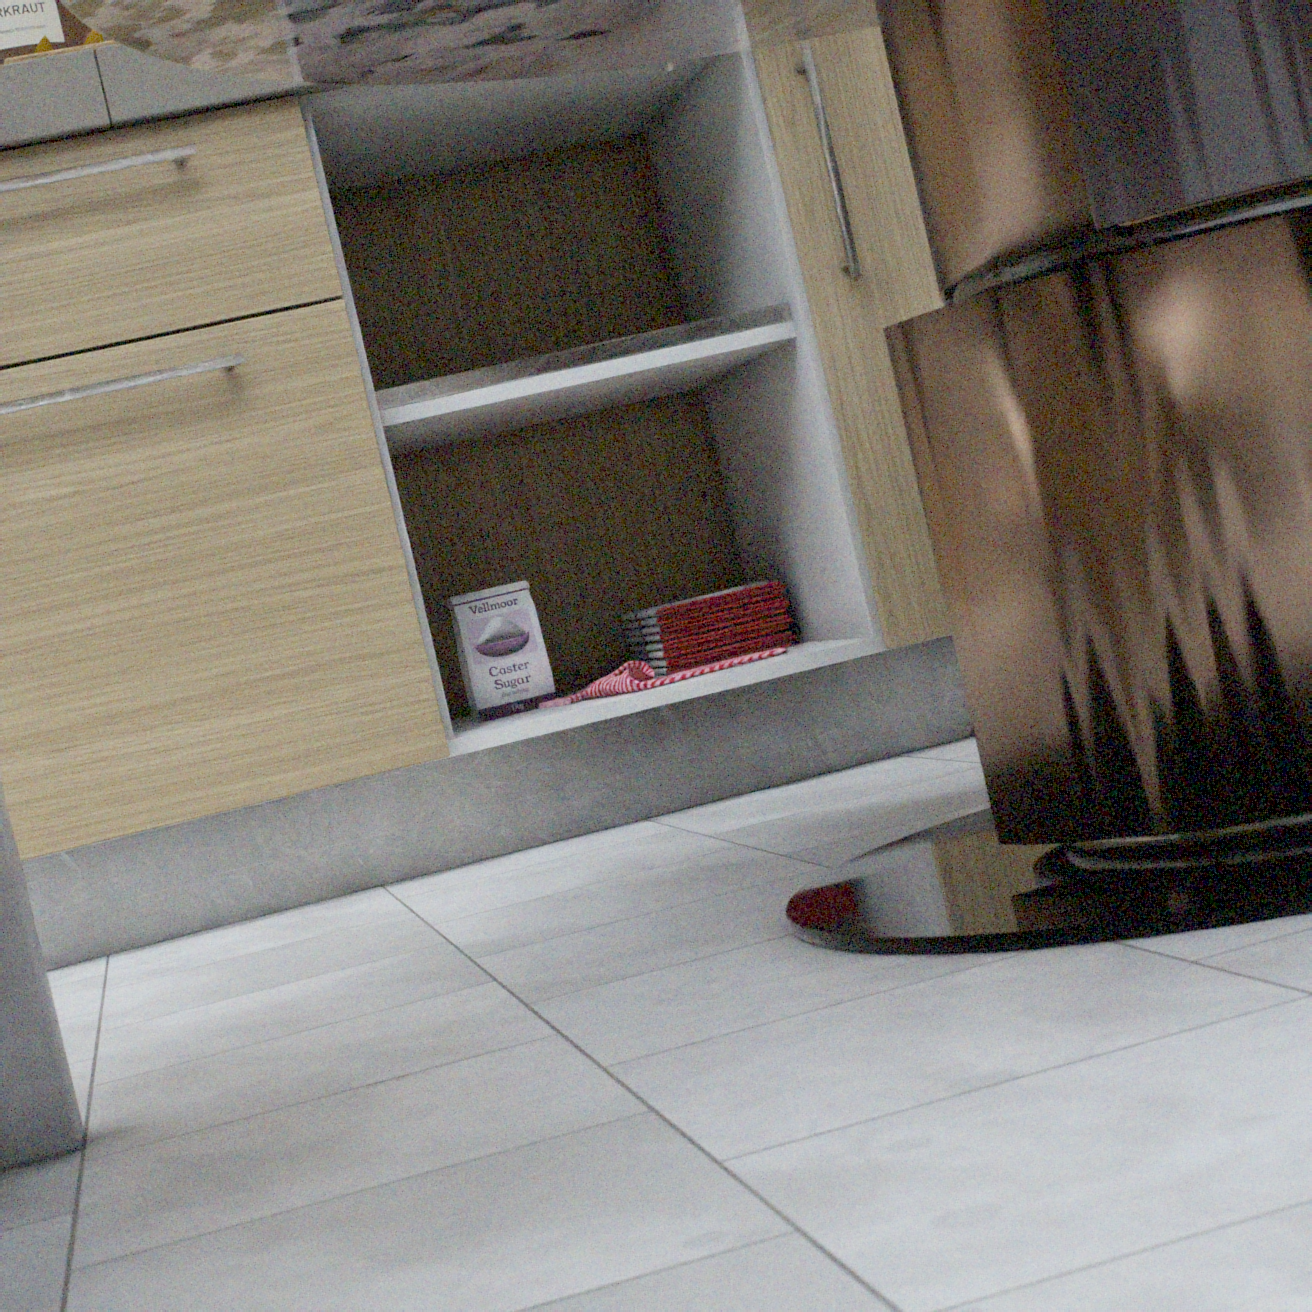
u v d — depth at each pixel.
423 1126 1.423
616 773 2.882
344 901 2.756
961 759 2.733
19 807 2.692
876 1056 1.328
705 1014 1.566
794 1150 1.166
